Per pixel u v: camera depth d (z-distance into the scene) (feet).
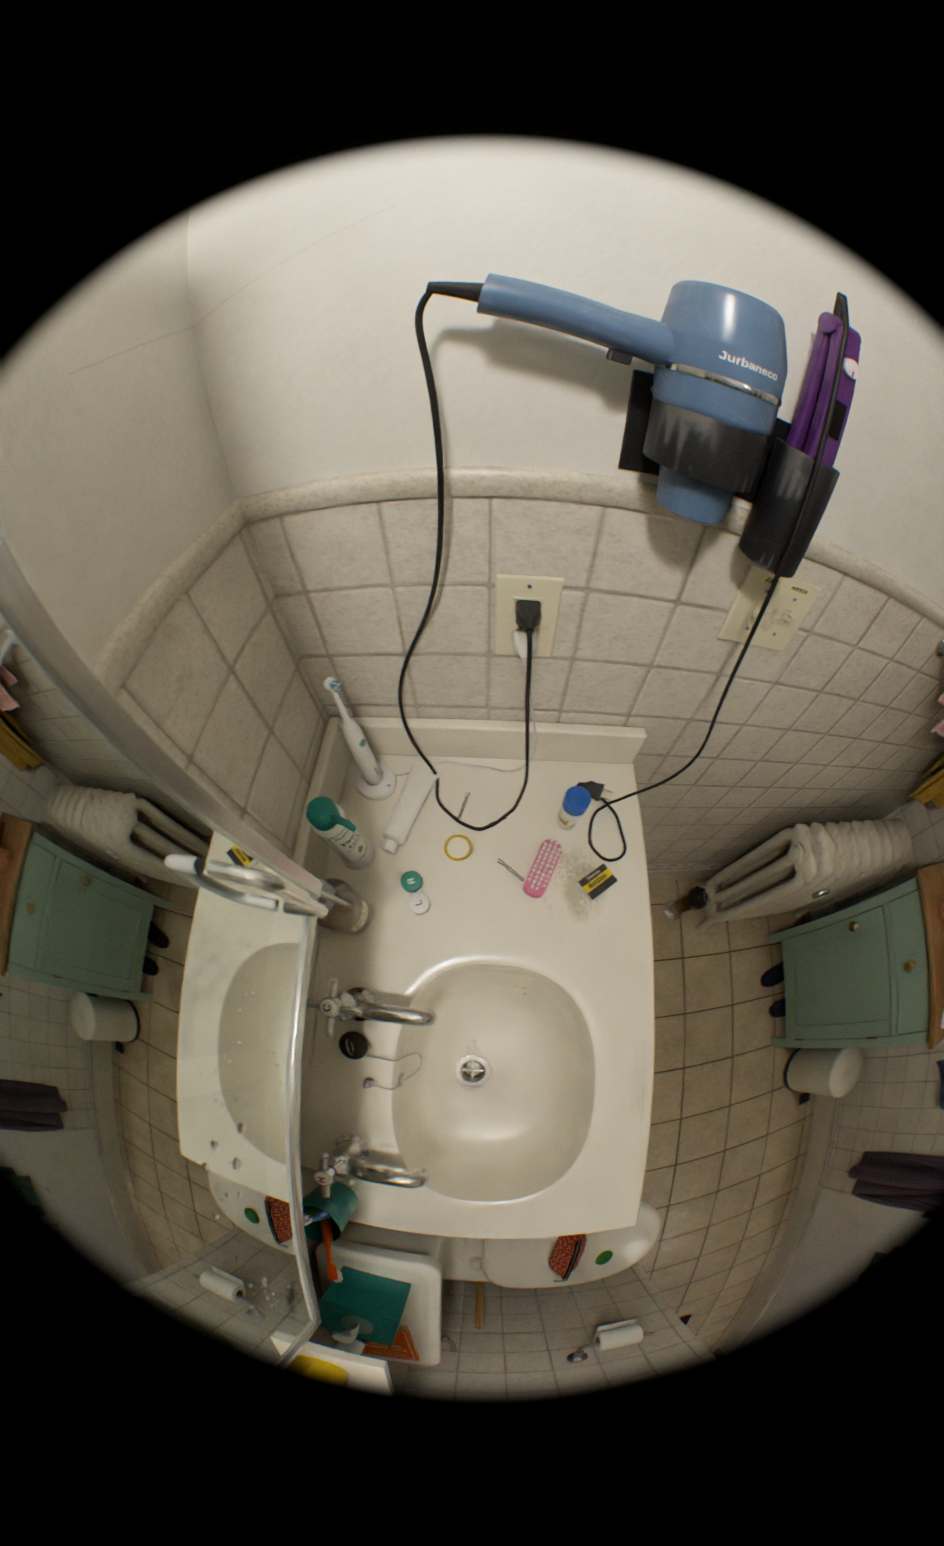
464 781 2.133
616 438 0.819
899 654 1.228
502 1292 1.291
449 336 0.579
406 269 0.374
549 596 1.332
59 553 0.379
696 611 1.329
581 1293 1.155
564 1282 1.138
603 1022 1.507
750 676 1.585
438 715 2.001
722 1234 1.734
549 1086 1.687
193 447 0.659
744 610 1.259
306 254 0.256
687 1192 2.329
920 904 1.745
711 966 3.904
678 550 1.118
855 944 2.472
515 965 1.665
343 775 2.103
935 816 2.197
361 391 0.710
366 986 1.593
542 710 1.930
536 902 1.806
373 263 0.340
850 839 2.449
